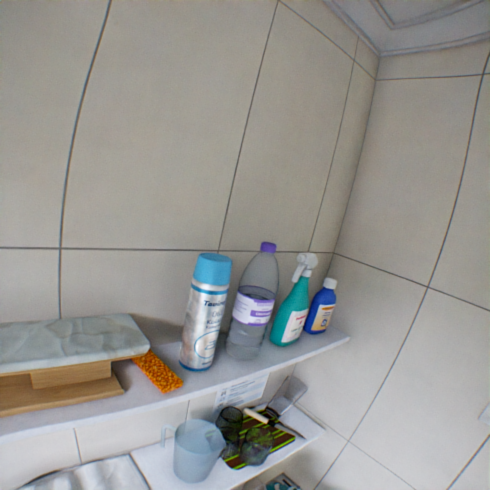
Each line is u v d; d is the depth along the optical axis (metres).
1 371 0.264
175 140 0.453
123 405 0.383
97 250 0.434
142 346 0.394
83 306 0.447
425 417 0.616
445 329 0.606
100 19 0.302
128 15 0.321
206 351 0.499
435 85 0.598
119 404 0.383
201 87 0.443
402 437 0.655
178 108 0.434
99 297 0.461
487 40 0.498
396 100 0.689
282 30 0.488
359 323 0.794
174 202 0.492
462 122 0.560
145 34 0.349
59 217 0.380
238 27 0.432
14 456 0.424
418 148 0.656
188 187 0.499
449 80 0.568
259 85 0.509
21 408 0.297
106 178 0.406
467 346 0.560
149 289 0.519
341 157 0.742
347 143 0.739
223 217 0.569
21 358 0.288
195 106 0.450
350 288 0.821
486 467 0.495
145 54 0.364
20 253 0.356
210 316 0.478
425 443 0.603
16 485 0.444
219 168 0.525
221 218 0.567
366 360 0.769
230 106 0.490
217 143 0.503
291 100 0.570
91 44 0.311
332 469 0.818
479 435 0.511
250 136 0.541
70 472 0.496
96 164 0.388
